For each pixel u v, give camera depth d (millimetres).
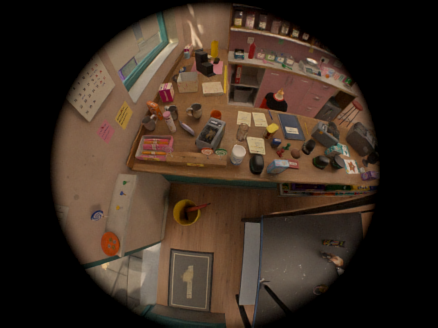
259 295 609
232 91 2241
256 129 906
